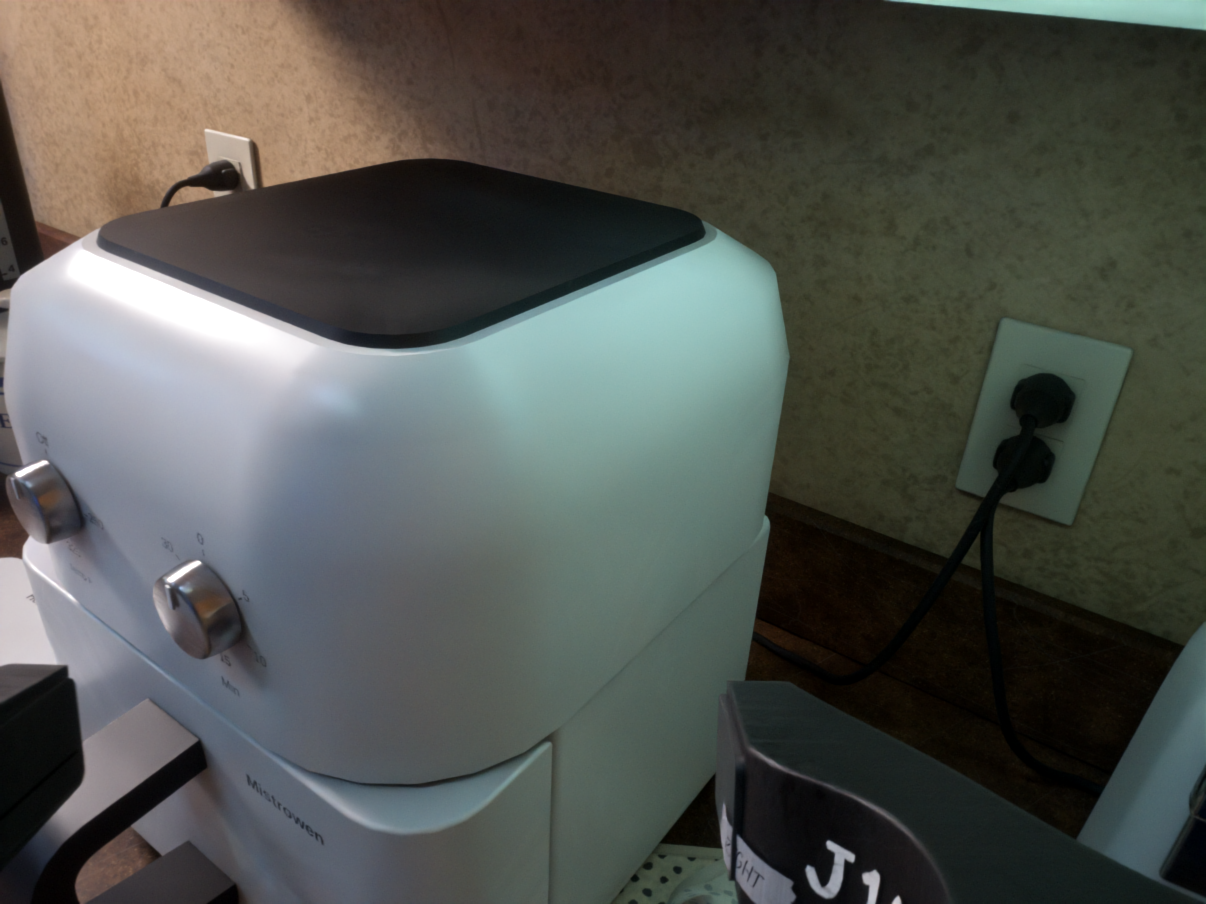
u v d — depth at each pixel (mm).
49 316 330
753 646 659
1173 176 448
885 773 95
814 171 552
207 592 286
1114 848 371
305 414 267
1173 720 352
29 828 114
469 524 273
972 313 530
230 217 382
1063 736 575
